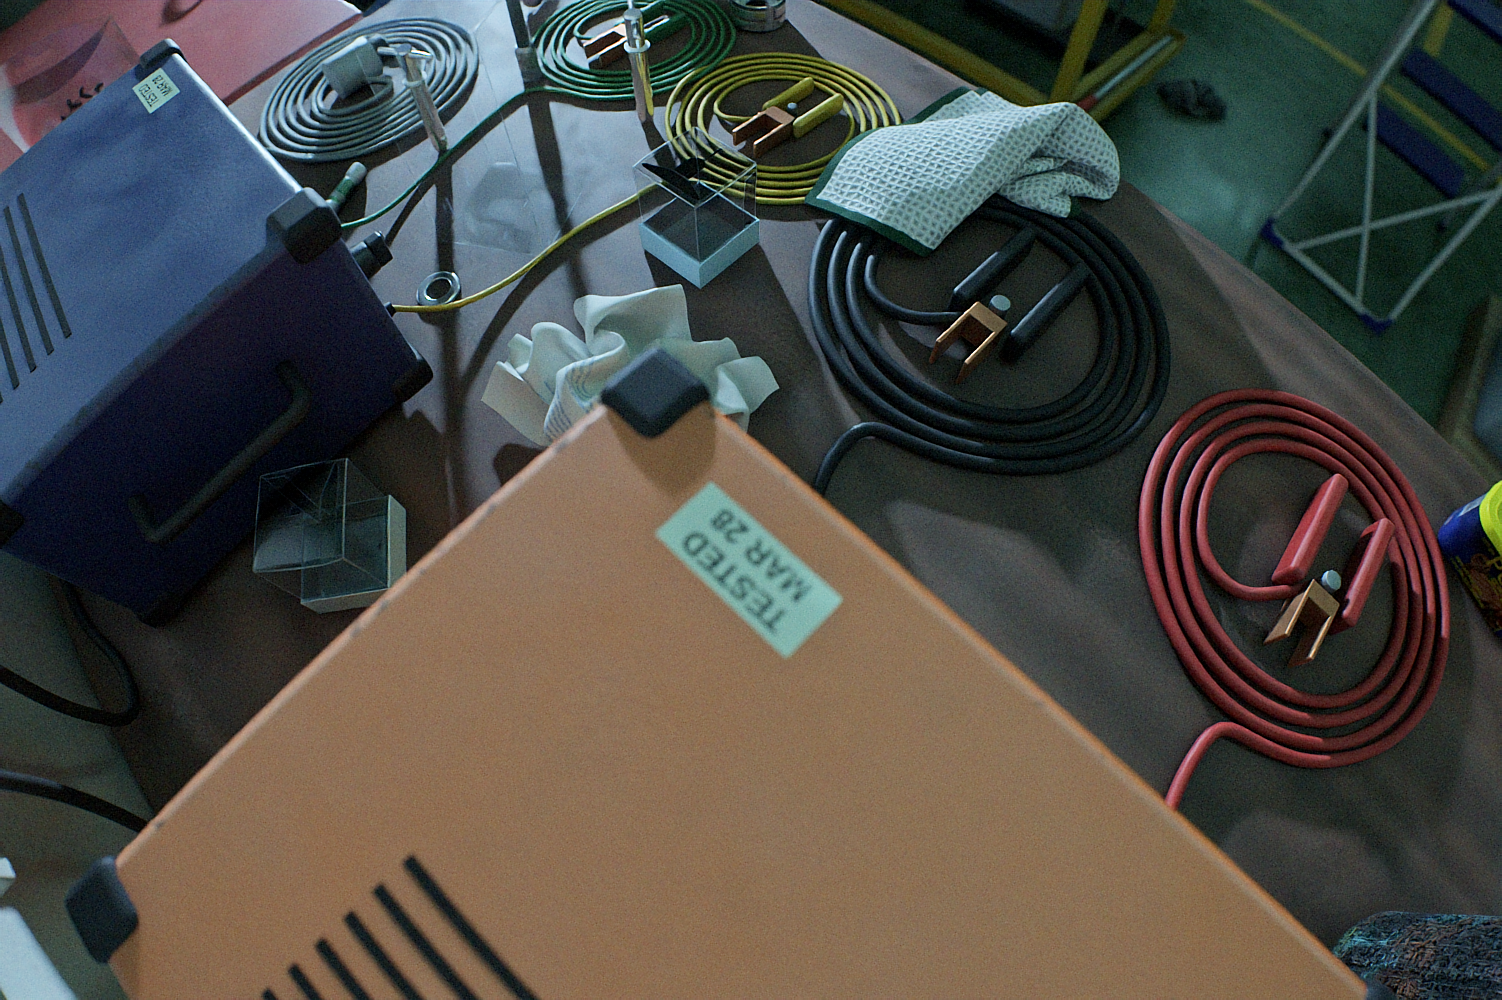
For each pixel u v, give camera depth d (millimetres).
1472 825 314
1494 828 312
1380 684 352
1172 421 420
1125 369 425
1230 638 366
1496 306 1494
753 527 212
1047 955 165
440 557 209
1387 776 331
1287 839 322
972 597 379
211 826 176
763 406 423
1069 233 468
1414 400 1480
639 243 472
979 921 170
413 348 411
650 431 223
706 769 186
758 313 449
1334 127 1812
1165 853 174
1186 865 172
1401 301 1467
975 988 163
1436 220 1751
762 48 560
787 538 211
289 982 160
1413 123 1956
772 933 170
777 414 421
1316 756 331
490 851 177
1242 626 369
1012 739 188
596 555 209
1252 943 162
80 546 288
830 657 198
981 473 406
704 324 446
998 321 418
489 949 167
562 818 181
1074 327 446
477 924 169
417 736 189
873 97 528
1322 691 352
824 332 434
